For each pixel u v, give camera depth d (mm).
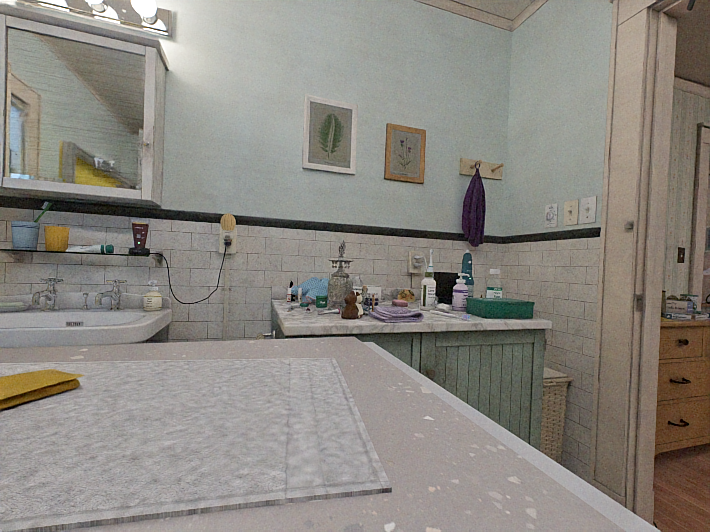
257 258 1488
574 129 1515
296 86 1537
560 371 1525
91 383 458
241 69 1461
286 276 1530
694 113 2427
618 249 1298
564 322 1514
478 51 1841
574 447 1449
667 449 1771
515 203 1837
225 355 631
